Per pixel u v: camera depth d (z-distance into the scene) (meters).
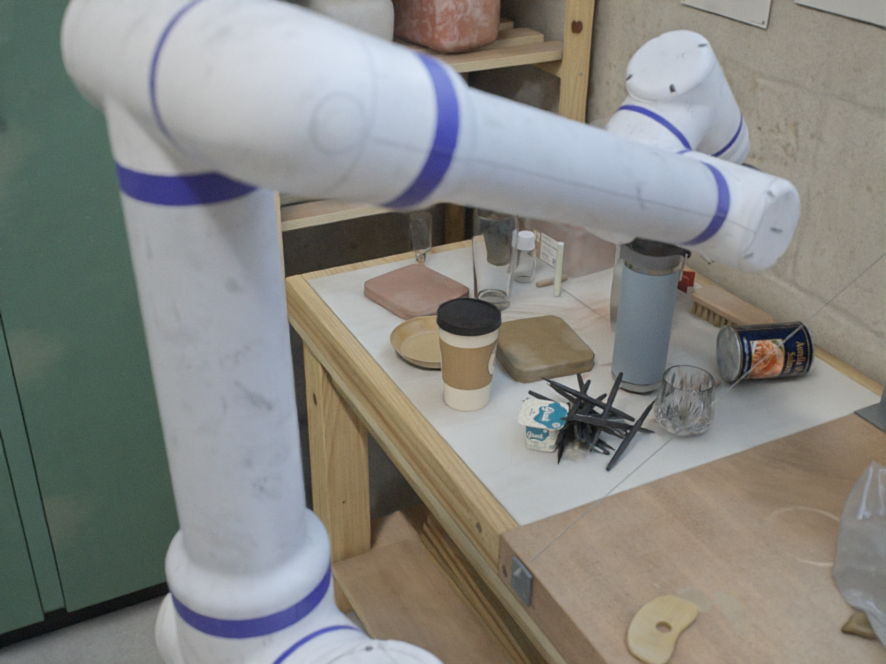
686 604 1.150
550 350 1.599
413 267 1.856
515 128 0.768
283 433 0.892
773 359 1.528
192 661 0.992
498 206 0.805
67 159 1.653
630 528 1.272
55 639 2.106
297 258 2.561
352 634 0.994
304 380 2.736
